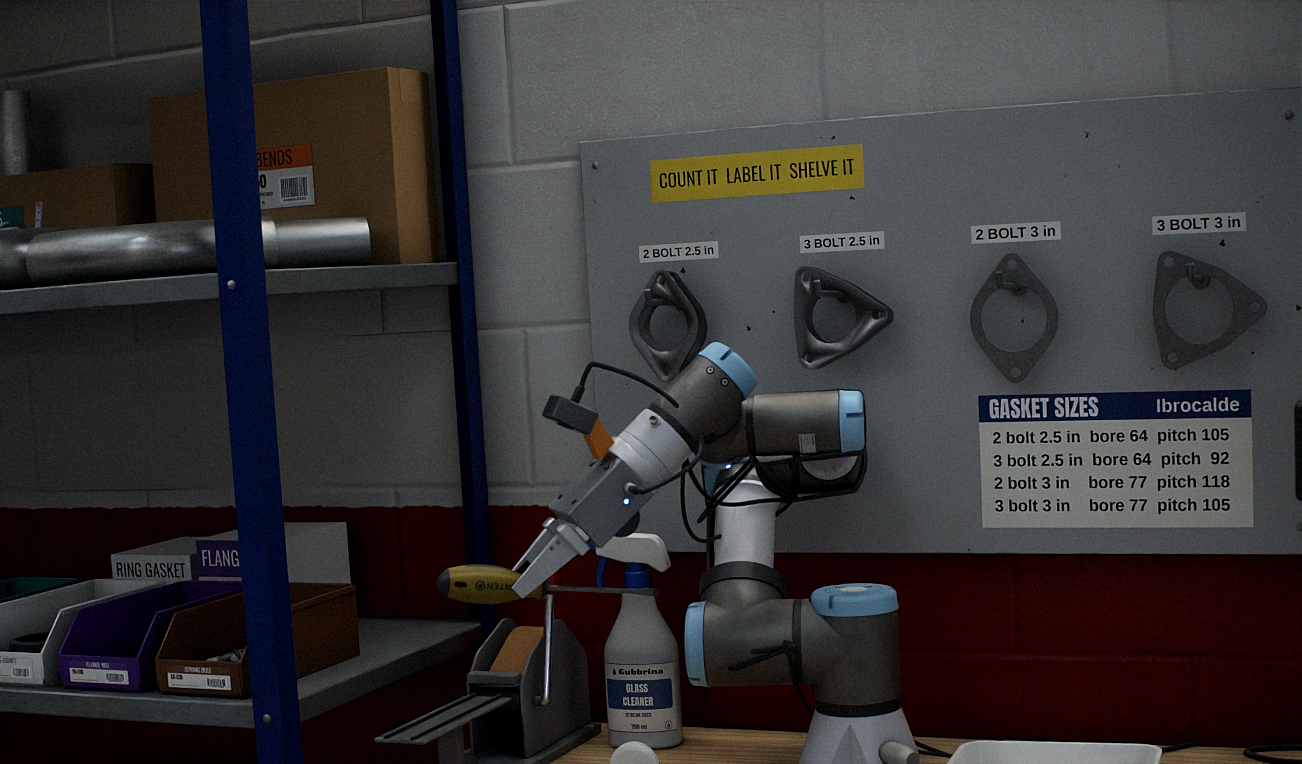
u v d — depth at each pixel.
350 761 2.532
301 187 2.305
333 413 2.468
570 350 2.313
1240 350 1.961
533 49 2.279
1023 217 2.040
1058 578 2.098
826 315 2.150
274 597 1.945
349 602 2.188
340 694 2.068
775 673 1.930
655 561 2.193
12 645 2.167
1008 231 2.049
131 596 2.214
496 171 2.322
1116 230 2.000
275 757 1.965
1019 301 2.055
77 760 2.737
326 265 2.216
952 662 2.163
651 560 2.194
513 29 2.287
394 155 2.248
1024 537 2.088
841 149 2.115
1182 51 1.962
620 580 2.327
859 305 2.070
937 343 2.101
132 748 2.689
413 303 2.396
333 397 2.465
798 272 2.094
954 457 2.110
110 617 2.178
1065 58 2.016
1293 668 2.000
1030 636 2.121
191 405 2.563
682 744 2.221
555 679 2.218
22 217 2.457
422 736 1.965
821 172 2.129
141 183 2.440
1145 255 1.990
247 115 1.899
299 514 2.512
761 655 1.923
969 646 2.152
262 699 1.962
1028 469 2.076
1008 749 1.898
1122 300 2.007
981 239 2.063
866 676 1.906
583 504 1.774
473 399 2.346
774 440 1.875
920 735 2.191
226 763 2.621
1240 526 1.985
